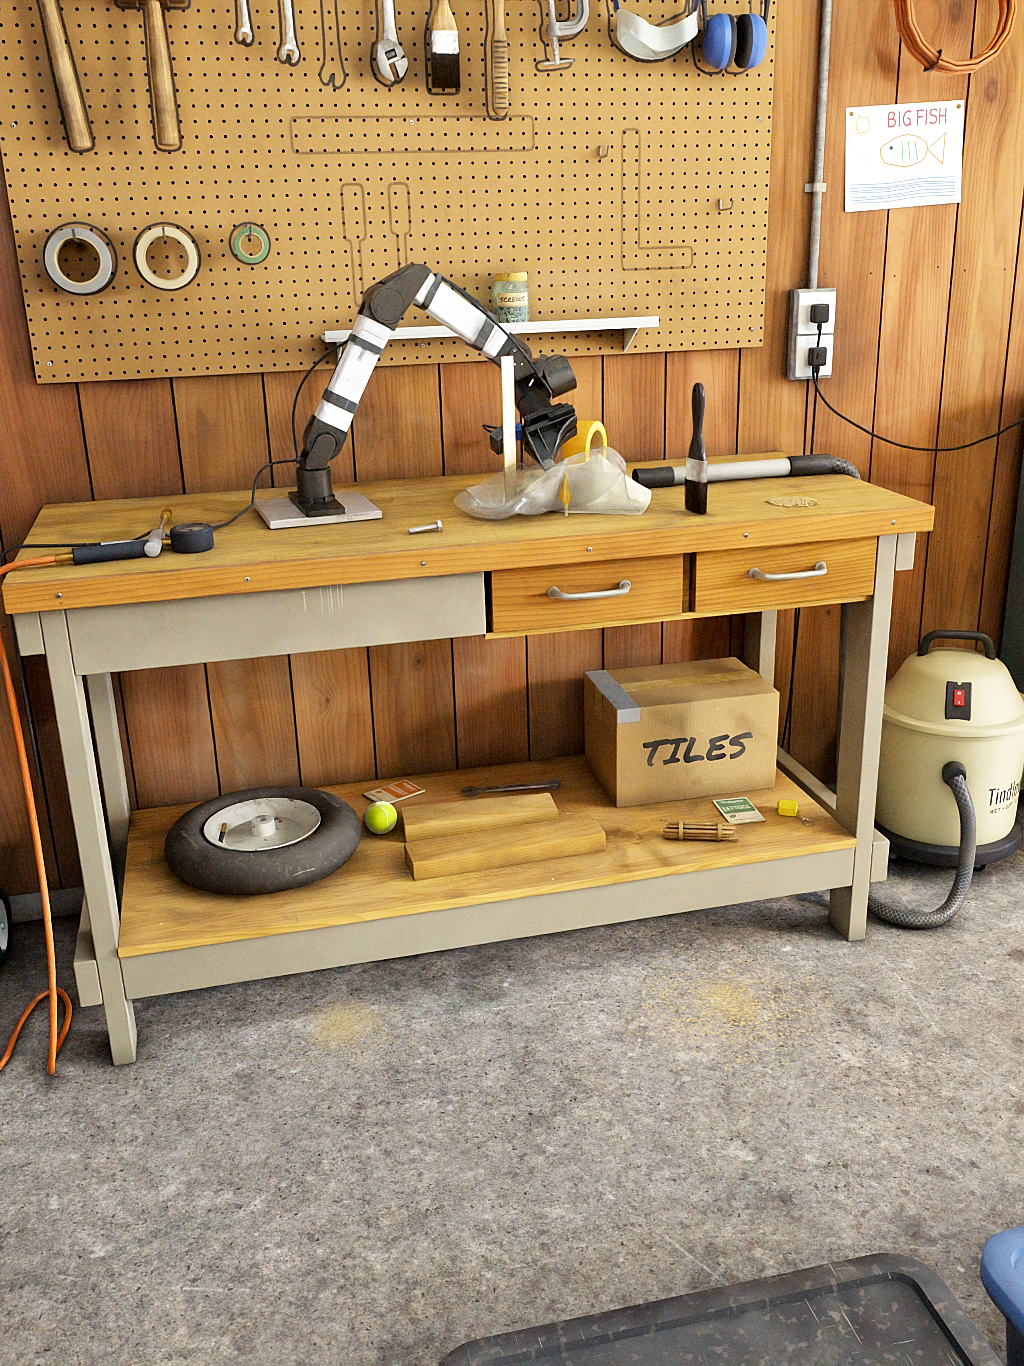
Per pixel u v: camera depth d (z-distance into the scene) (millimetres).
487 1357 1288
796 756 3027
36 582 1859
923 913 2561
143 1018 2339
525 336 2507
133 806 2655
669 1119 2037
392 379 2497
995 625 3045
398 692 2719
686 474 2178
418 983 2424
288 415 2470
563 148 2407
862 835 2443
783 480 2442
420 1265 1763
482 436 2580
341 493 2353
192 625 1982
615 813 2570
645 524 2114
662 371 2628
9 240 2249
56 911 2691
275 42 2226
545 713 2823
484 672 2754
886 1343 1300
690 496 2178
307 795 2516
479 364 2529
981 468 2893
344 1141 2008
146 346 2339
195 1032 2294
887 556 2252
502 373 2157
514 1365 1287
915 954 2475
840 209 2608
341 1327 1667
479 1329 1658
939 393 2804
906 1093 2083
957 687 2631
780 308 2647
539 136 2389
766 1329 1321
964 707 2618
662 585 2159
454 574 2062
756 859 2394
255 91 2244
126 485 2438
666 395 2649
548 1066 2174
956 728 2607
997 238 2716
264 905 2254
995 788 2665
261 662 2621
